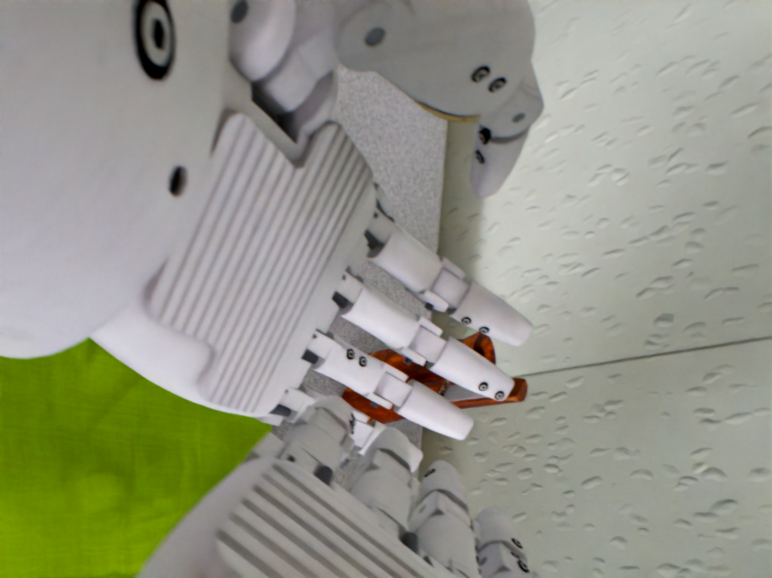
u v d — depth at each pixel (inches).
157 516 9.40
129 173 2.80
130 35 2.44
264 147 4.66
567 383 15.72
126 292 3.46
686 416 13.66
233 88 4.33
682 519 13.49
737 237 13.32
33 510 8.04
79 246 2.90
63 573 8.38
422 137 14.74
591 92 16.12
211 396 5.90
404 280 7.91
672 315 14.09
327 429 5.33
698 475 13.36
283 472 2.77
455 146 19.18
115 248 3.09
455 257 18.71
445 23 4.35
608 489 14.70
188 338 5.31
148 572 2.40
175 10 2.69
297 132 5.03
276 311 5.91
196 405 9.98
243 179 4.66
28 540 8.02
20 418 7.97
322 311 6.95
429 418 8.75
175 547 2.48
